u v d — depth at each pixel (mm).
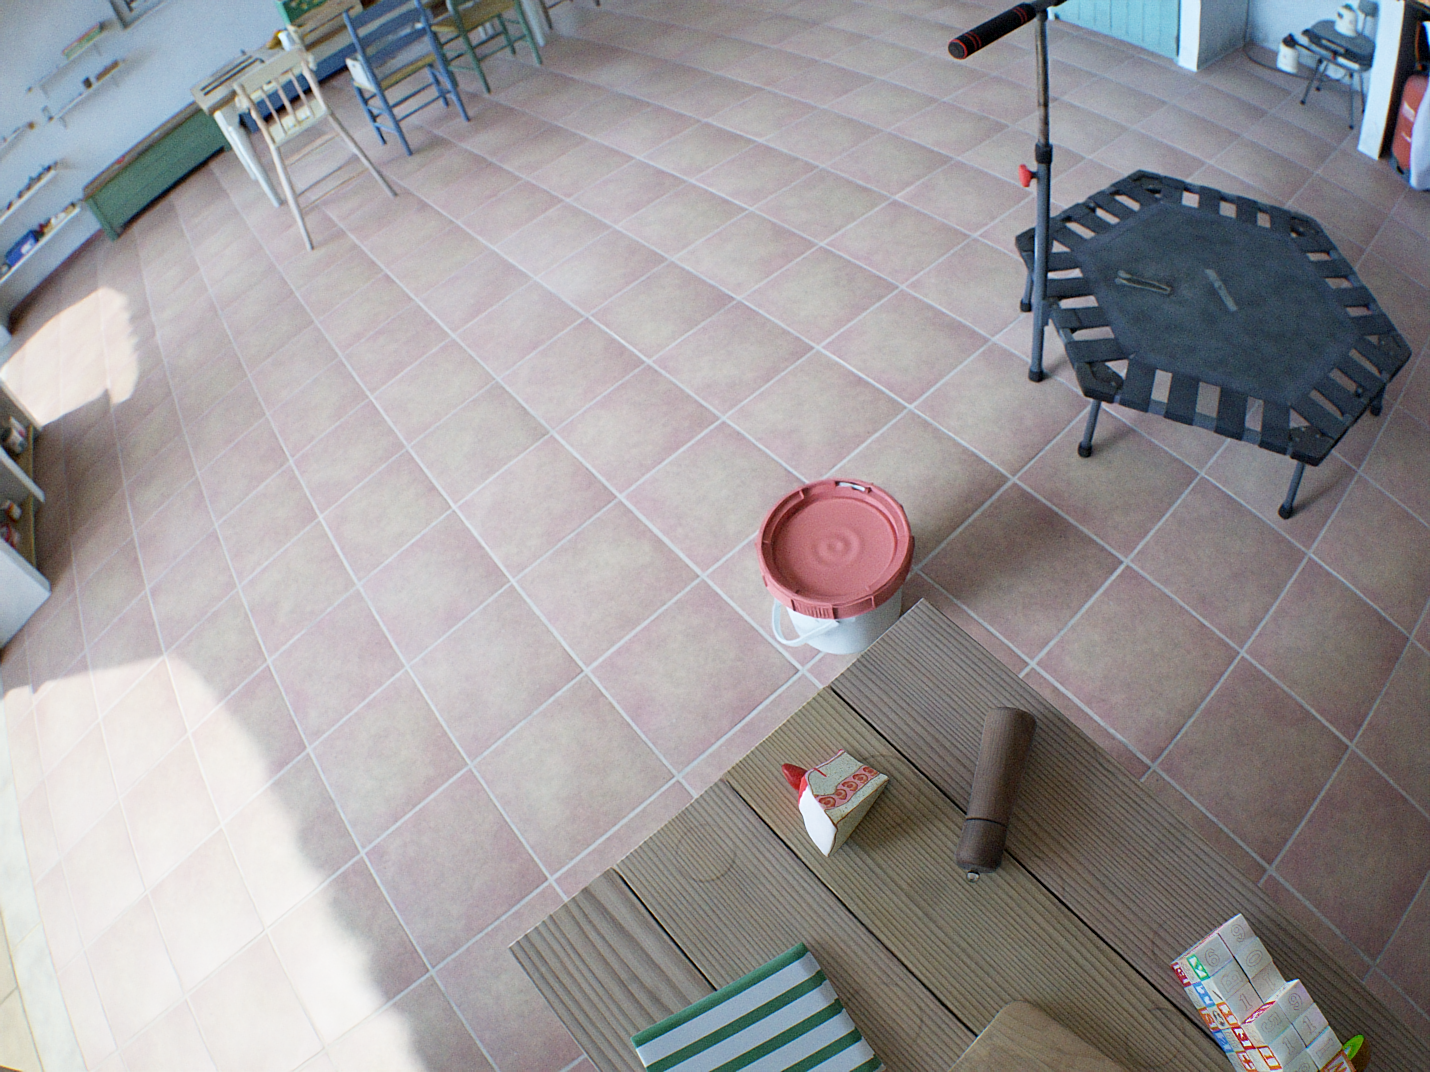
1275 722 1609
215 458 2895
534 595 2214
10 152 4025
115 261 4540
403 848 1885
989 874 814
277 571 2477
